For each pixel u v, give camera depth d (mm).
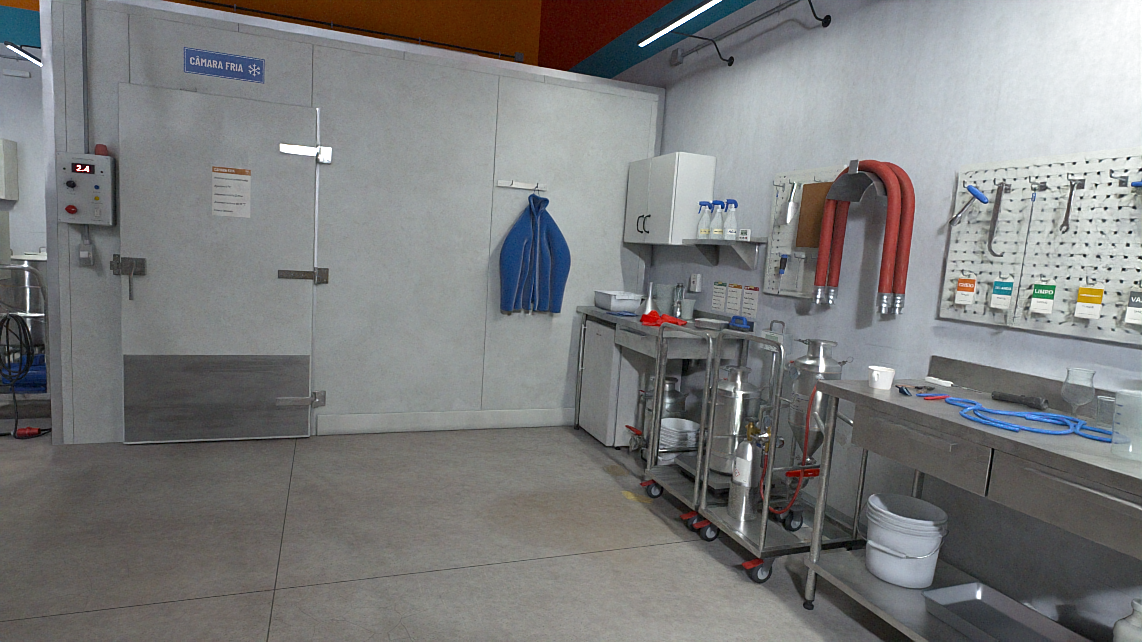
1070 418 1988
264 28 3728
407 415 4312
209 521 2840
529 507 3230
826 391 2340
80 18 3420
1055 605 2146
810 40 3301
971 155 2461
